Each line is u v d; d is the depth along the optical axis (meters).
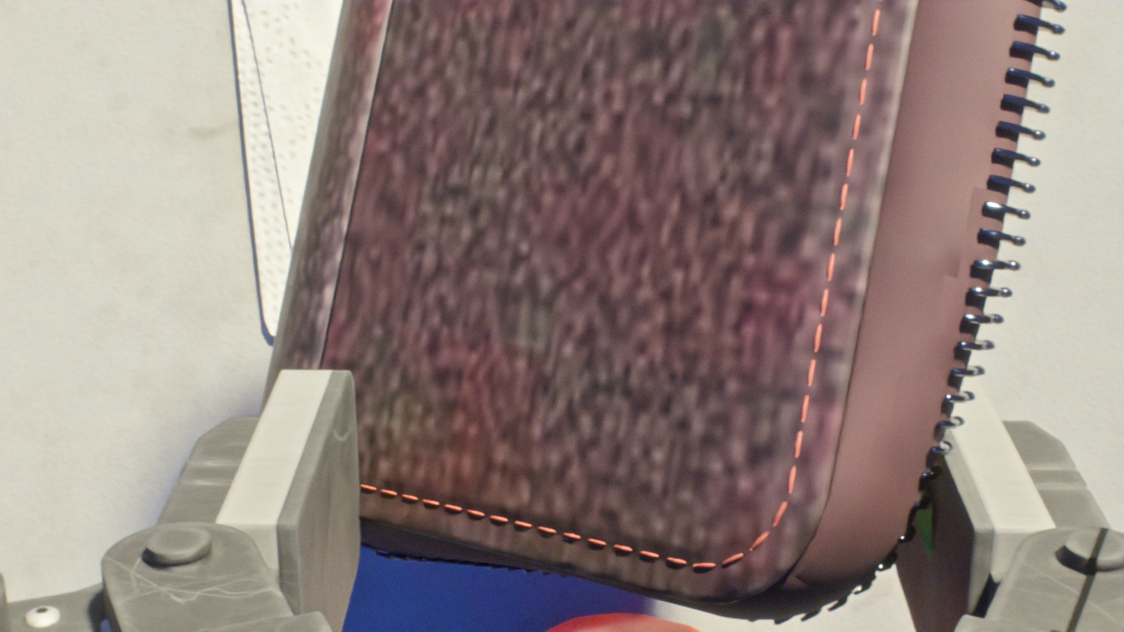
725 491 0.159
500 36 0.186
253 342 0.340
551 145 0.179
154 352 0.340
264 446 0.164
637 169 0.172
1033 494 0.154
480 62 0.187
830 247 0.157
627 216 0.171
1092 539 0.141
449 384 0.183
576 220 0.175
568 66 0.179
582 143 0.177
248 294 0.342
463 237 0.185
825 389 0.156
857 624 0.326
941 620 0.162
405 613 0.330
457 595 0.330
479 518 0.178
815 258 0.158
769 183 0.162
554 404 0.173
